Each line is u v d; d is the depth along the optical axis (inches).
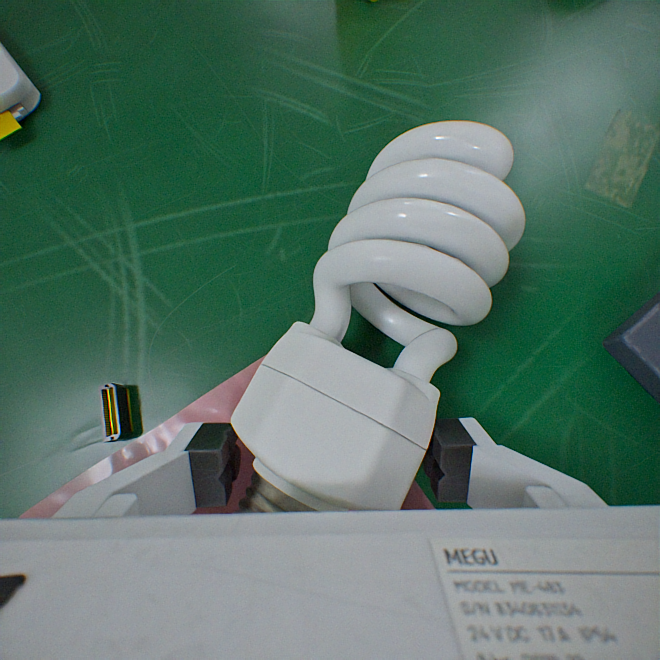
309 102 6.48
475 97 6.52
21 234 5.79
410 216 3.51
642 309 5.30
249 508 3.50
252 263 5.68
